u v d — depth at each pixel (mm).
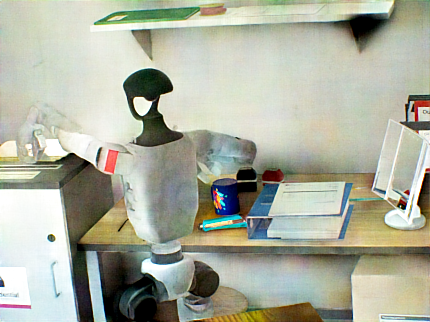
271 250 3110
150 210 2916
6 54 3937
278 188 3358
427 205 3311
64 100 3930
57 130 3031
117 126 3905
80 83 3893
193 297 3184
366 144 3684
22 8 3867
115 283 3814
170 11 3637
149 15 3588
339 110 3674
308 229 3121
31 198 3369
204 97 3787
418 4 3498
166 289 3013
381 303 3266
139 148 2886
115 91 3867
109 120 3906
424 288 3205
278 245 3100
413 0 3499
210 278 3123
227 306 3444
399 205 3149
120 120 3895
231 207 3388
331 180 3651
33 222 3392
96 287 3332
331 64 3635
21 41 3906
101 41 3825
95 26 3552
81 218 3509
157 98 2978
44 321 3491
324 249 3066
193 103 3804
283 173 3793
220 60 3732
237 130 3791
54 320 3480
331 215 3082
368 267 3312
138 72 2898
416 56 3551
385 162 3283
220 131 3808
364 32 3573
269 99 3728
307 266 3873
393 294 3242
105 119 3909
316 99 3684
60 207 3351
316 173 3762
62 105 3938
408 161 3135
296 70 3672
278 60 3679
